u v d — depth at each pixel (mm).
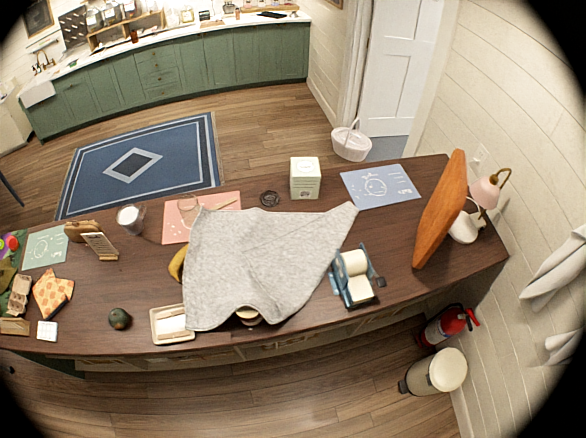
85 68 2444
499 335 1003
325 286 918
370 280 921
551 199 692
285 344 1506
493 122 929
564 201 627
